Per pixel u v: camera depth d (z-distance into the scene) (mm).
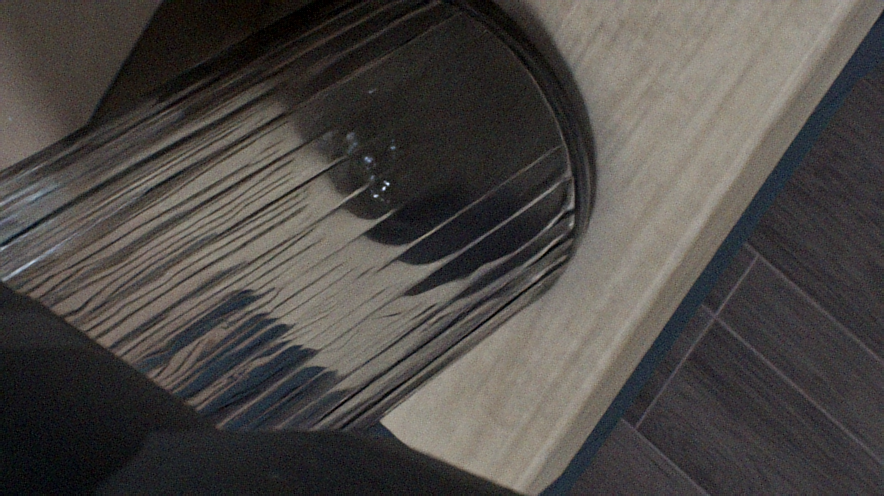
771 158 563
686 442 1781
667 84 548
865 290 1635
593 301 586
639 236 570
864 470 1697
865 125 1583
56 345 52
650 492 1822
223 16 579
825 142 1606
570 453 642
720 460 1769
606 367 595
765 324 1696
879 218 1605
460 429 630
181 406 54
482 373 618
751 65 533
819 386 1690
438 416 633
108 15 550
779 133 549
